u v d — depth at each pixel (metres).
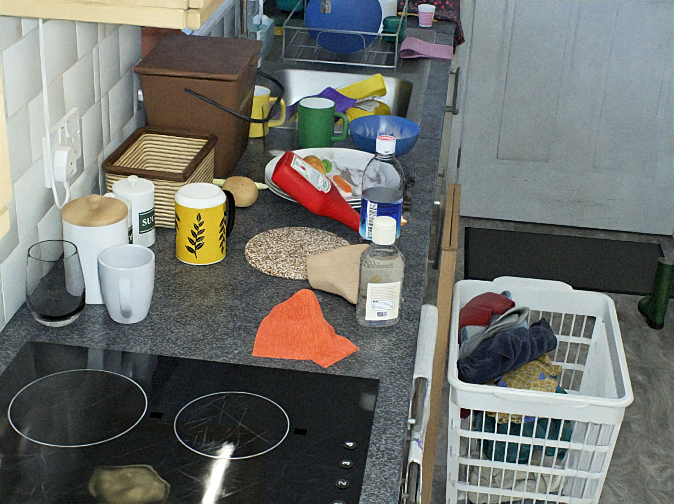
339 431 1.439
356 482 1.346
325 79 2.884
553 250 4.067
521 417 2.281
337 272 1.770
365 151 2.301
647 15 3.882
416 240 1.985
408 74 2.887
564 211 4.241
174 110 2.134
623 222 4.229
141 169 1.932
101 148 2.022
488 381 2.486
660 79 3.974
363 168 2.223
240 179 2.071
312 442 1.415
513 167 4.194
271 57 2.991
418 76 2.875
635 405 3.176
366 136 2.271
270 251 1.896
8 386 1.498
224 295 1.769
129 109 2.173
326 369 1.585
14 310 1.679
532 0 3.912
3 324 1.641
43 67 1.653
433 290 3.754
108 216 1.679
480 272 3.880
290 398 1.503
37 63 1.674
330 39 2.941
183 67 2.105
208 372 1.552
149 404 1.475
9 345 1.604
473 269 3.898
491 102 4.091
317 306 1.654
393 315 1.693
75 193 1.904
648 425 3.088
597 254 4.054
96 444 1.390
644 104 4.021
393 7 3.161
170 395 1.496
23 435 1.400
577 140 4.112
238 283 1.808
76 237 1.675
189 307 1.729
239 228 1.997
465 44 4.002
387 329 1.695
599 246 4.116
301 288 1.802
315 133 2.340
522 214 4.270
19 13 1.397
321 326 1.633
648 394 3.231
